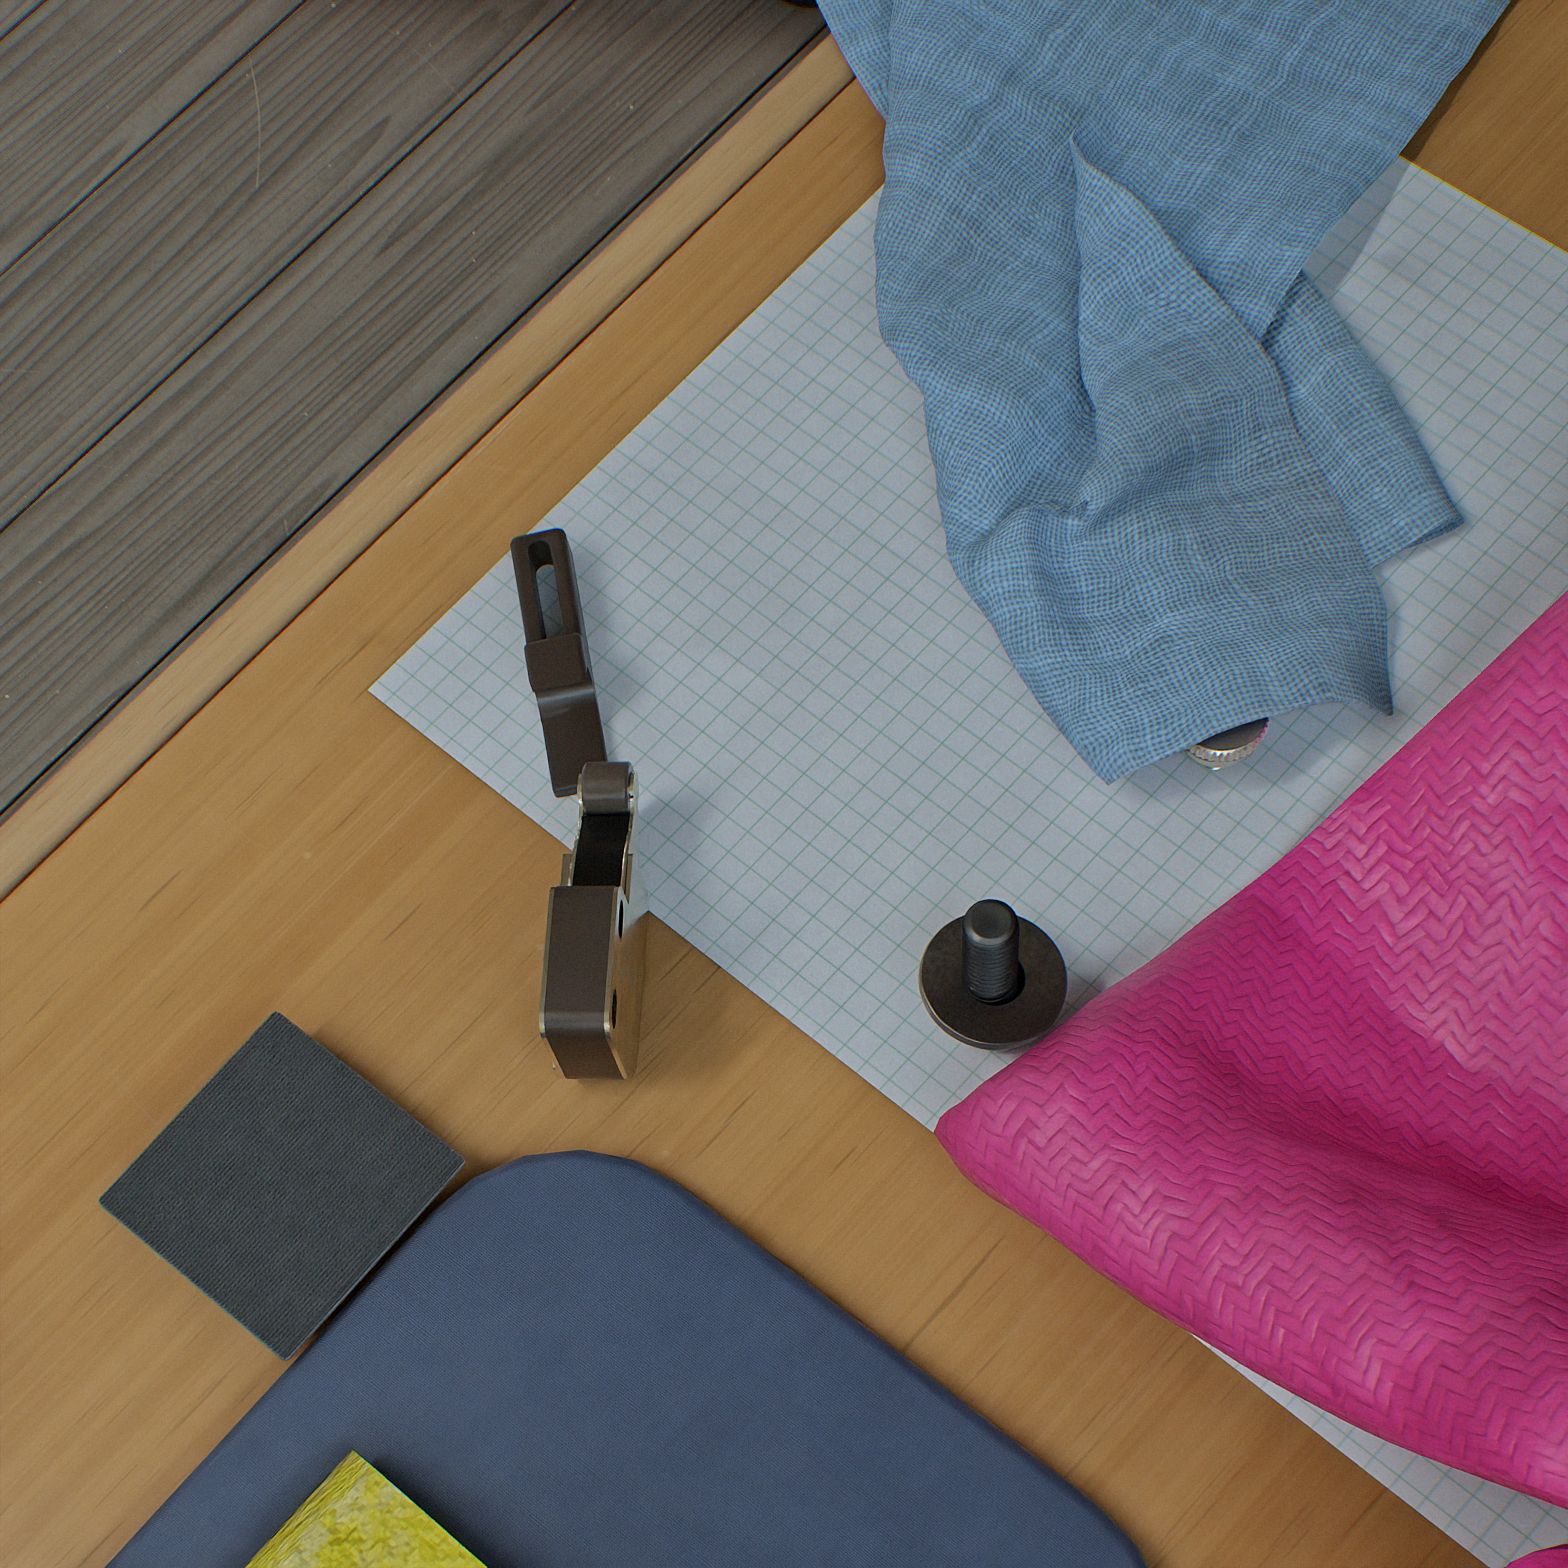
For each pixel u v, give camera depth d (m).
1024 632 0.462
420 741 0.488
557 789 0.476
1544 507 0.477
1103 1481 0.422
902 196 0.506
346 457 1.615
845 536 0.492
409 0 1.745
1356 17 0.520
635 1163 0.444
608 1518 0.421
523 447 0.509
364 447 1.616
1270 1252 0.388
